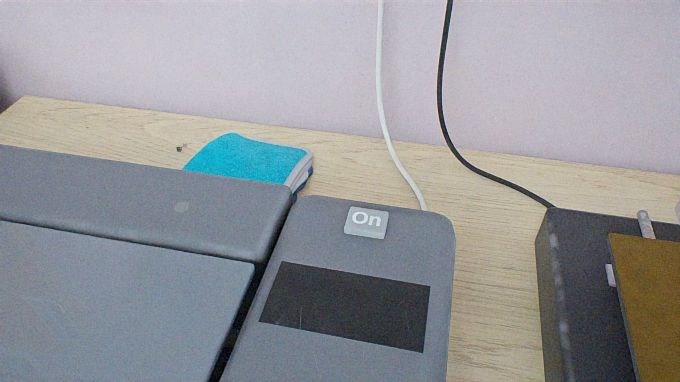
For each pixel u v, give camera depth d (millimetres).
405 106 555
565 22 455
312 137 572
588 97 500
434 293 238
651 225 379
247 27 529
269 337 221
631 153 534
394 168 530
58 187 295
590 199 493
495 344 380
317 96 571
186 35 553
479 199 495
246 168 494
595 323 331
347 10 492
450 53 500
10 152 319
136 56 588
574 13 448
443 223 272
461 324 393
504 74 503
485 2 458
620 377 304
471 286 419
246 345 220
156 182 297
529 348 378
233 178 299
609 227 392
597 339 322
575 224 395
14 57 631
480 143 567
